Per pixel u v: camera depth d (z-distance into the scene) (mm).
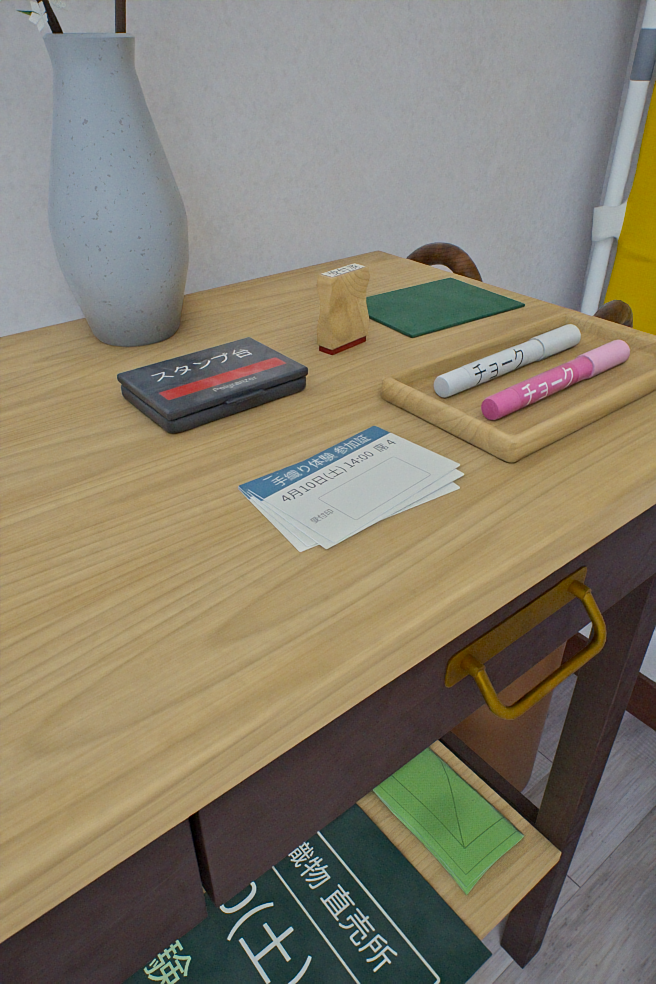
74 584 309
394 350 530
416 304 609
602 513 362
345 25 651
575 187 976
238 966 697
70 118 453
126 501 363
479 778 874
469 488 372
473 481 378
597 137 959
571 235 1020
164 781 229
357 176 734
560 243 1011
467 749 930
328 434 422
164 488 373
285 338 551
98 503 361
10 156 526
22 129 523
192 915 312
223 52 591
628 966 966
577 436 419
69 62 439
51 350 532
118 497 366
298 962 699
